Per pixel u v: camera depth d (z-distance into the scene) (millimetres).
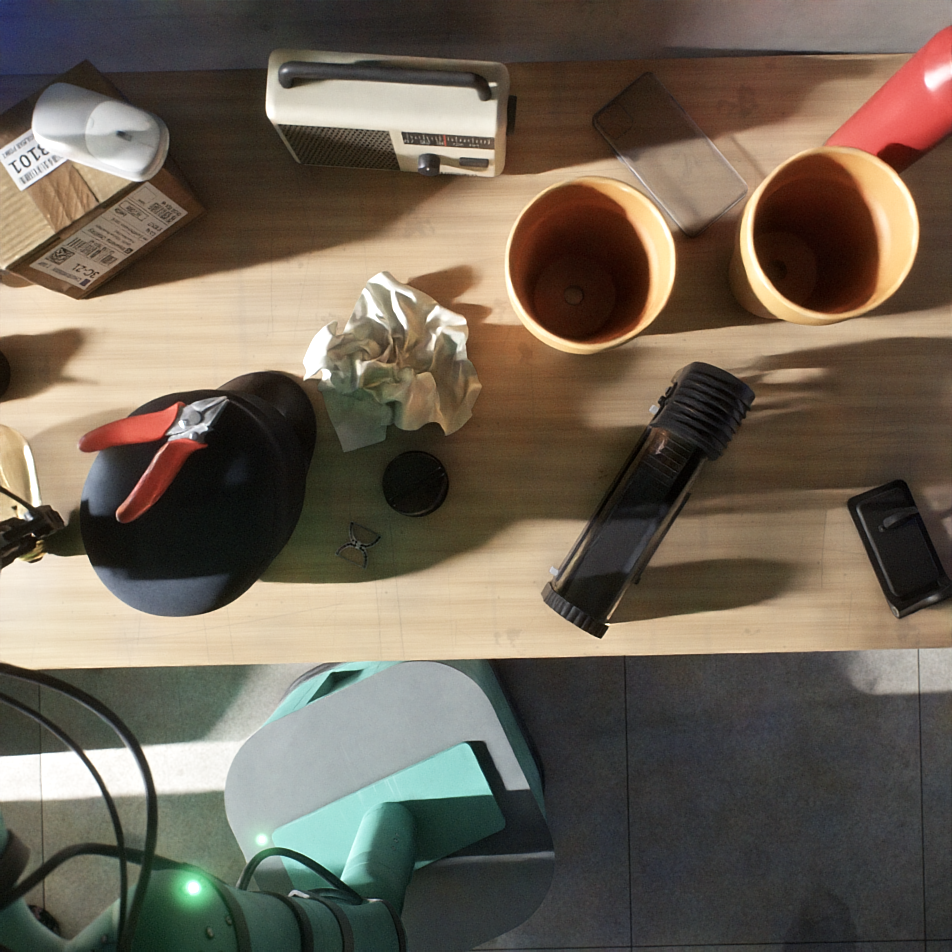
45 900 1417
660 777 1417
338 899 808
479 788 1108
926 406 697
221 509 586
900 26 682
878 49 719
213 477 587
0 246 588
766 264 684
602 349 575
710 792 1417
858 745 1417
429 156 639
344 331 696
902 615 671
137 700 1417
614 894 1417
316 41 683
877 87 697
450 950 1118
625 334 591
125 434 572
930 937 1417
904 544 688
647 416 697
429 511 682
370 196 697
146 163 574
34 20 642
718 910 1417
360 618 697
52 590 697
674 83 697
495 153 634
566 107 697
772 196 611
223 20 649
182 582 606
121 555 607
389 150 639
